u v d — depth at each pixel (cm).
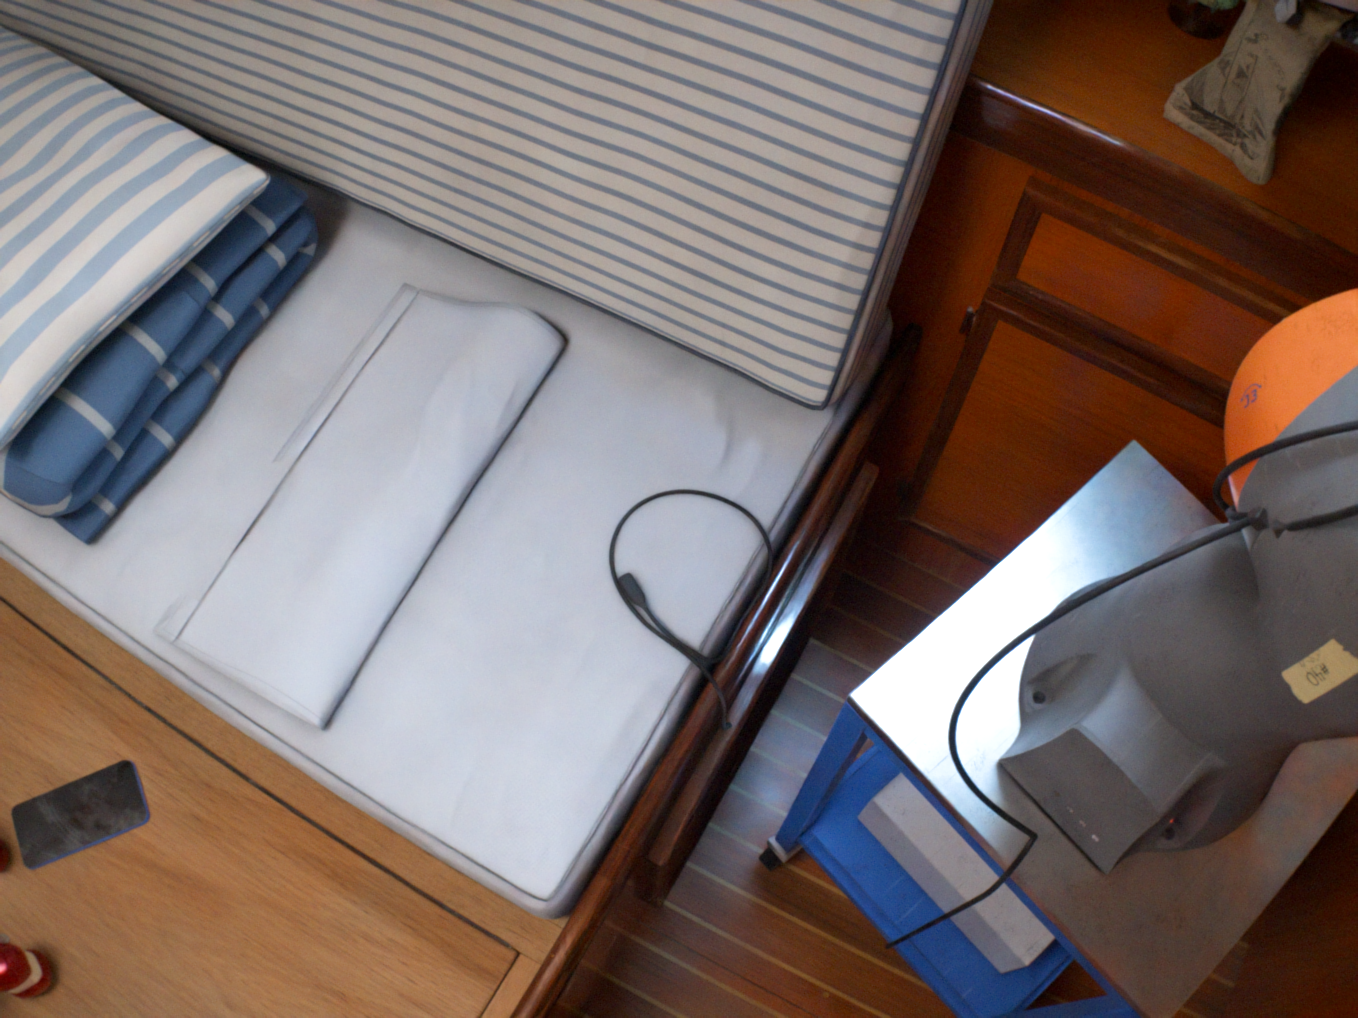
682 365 117.5
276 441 112.7
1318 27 80.4
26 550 107.1
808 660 164.4
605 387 116.2
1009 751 86.5
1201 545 58.7
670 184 99.9
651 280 106.7
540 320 115.5
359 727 99.4
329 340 118.6
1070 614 88.3
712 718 108.1
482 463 110.0
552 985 94.2
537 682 101.3
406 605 104.2
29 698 111.3
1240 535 73.8
